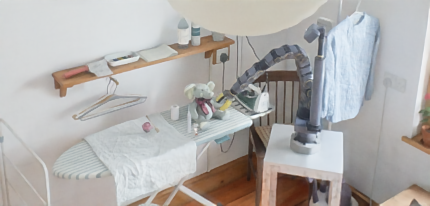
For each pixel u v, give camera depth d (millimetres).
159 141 2661
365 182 3333
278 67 3744
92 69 2689
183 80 3243
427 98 2848
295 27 3639
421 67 2867
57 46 2682
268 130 3453
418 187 2905
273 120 3857
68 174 2391
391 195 3177
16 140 2675
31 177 2778
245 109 3038
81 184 2980
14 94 2607
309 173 2563
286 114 3866
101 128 2967
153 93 3128
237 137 3668
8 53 2537
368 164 3289
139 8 2921
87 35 2769
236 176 3731
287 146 2735
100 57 2849
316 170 2546
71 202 2970
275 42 3660
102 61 2737
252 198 3551
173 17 3077
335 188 2549
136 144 2631
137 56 2875
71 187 2945
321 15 3418
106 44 2851
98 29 2799
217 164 3614
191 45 3099
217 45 3112
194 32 3075
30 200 2809
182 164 2614
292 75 3542
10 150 2668
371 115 3207
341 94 2976
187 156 2616
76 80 2613
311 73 2588
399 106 3026
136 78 3026
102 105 2933
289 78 3549
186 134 2734
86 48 2784
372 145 3238
